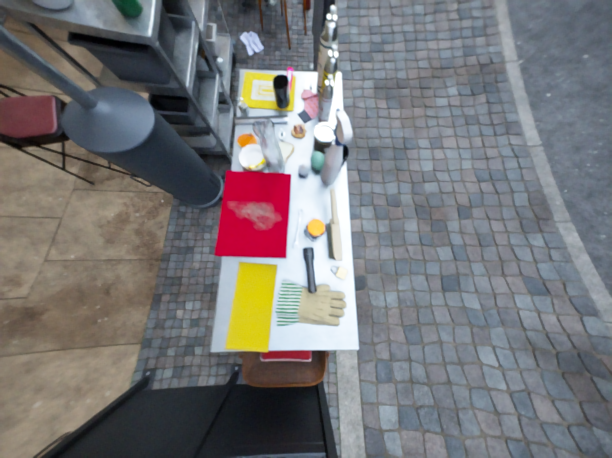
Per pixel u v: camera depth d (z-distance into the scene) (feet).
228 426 2.906
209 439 2.734
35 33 2.691
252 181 1.892
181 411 3.224
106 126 2.569
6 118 3.830
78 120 2.582
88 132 2.574
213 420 2.947
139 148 2.728
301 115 2.279
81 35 2.931
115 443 2.825
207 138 4.509
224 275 1.790
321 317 1.640
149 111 2.777
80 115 2.569
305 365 3.776
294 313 1.644
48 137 3.792
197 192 4.240
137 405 3.431
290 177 1.931
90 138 2.584
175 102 4.007
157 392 3.701
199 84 4.387
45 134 3.778
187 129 4.111
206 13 4.375
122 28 2.524
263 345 1.628
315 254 1.862
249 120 2.214
